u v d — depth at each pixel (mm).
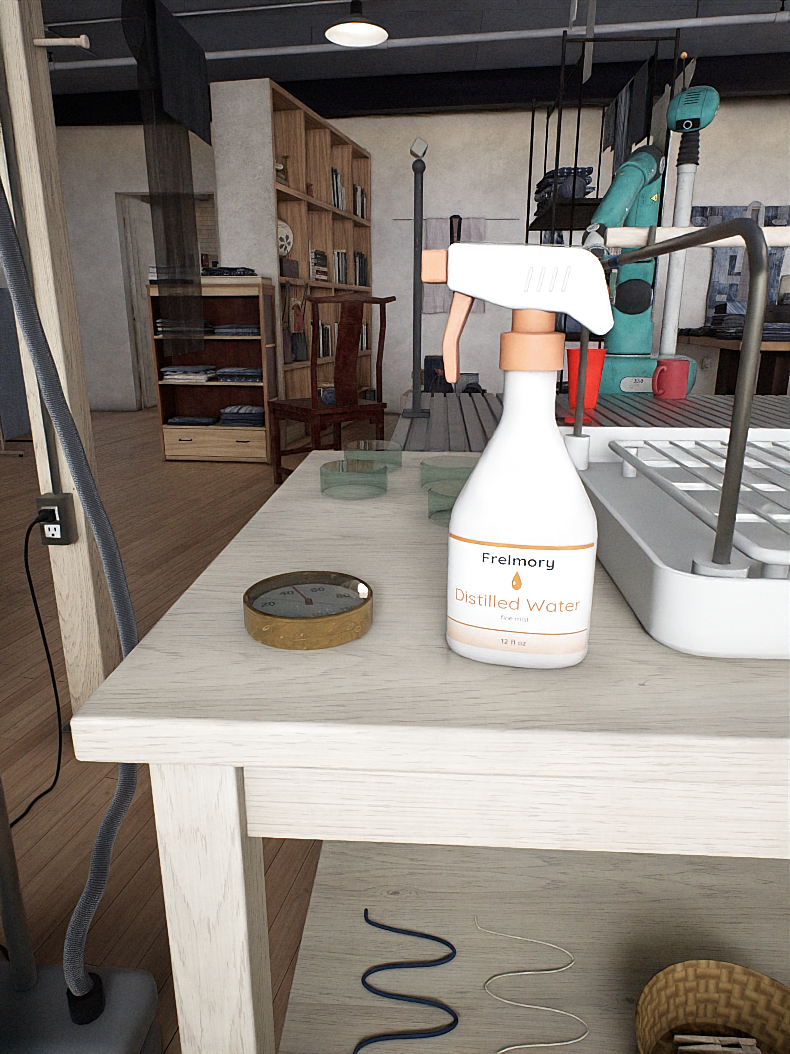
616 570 513
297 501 756
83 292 7013
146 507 3720
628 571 481
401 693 375
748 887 954
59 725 1533
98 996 814
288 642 422
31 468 4646
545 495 375
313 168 5532
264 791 405
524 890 949
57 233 1419
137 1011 835
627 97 2892
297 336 5186
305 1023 771
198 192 6736
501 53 5454
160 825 399
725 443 840
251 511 3647
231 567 561
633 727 345
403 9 4663
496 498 380
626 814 396
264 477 4398
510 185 6522
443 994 804
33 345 784
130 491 4052
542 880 966
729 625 403
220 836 399
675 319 2359
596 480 830
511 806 399
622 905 925
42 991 849
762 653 407
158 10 3080
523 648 395
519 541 378
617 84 5676
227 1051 446
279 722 349
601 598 500
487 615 395
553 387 373
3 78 1296
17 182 1345
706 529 643
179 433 4811
